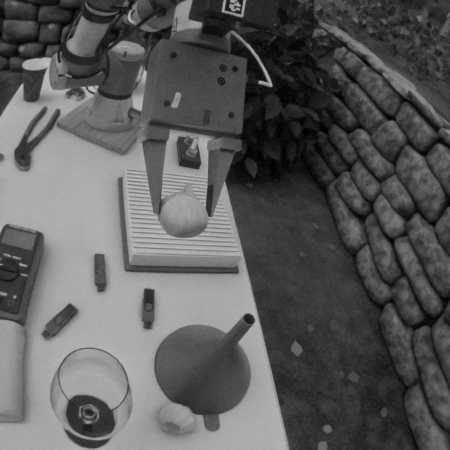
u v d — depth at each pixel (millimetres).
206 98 331
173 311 576
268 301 1643
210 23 289
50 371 426
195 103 327
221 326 588
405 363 1522
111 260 599
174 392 460
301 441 1186
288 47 1921
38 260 516
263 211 2093
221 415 476
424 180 1575
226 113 342
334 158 2352
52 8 1961
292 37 1764
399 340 1594
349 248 2107
